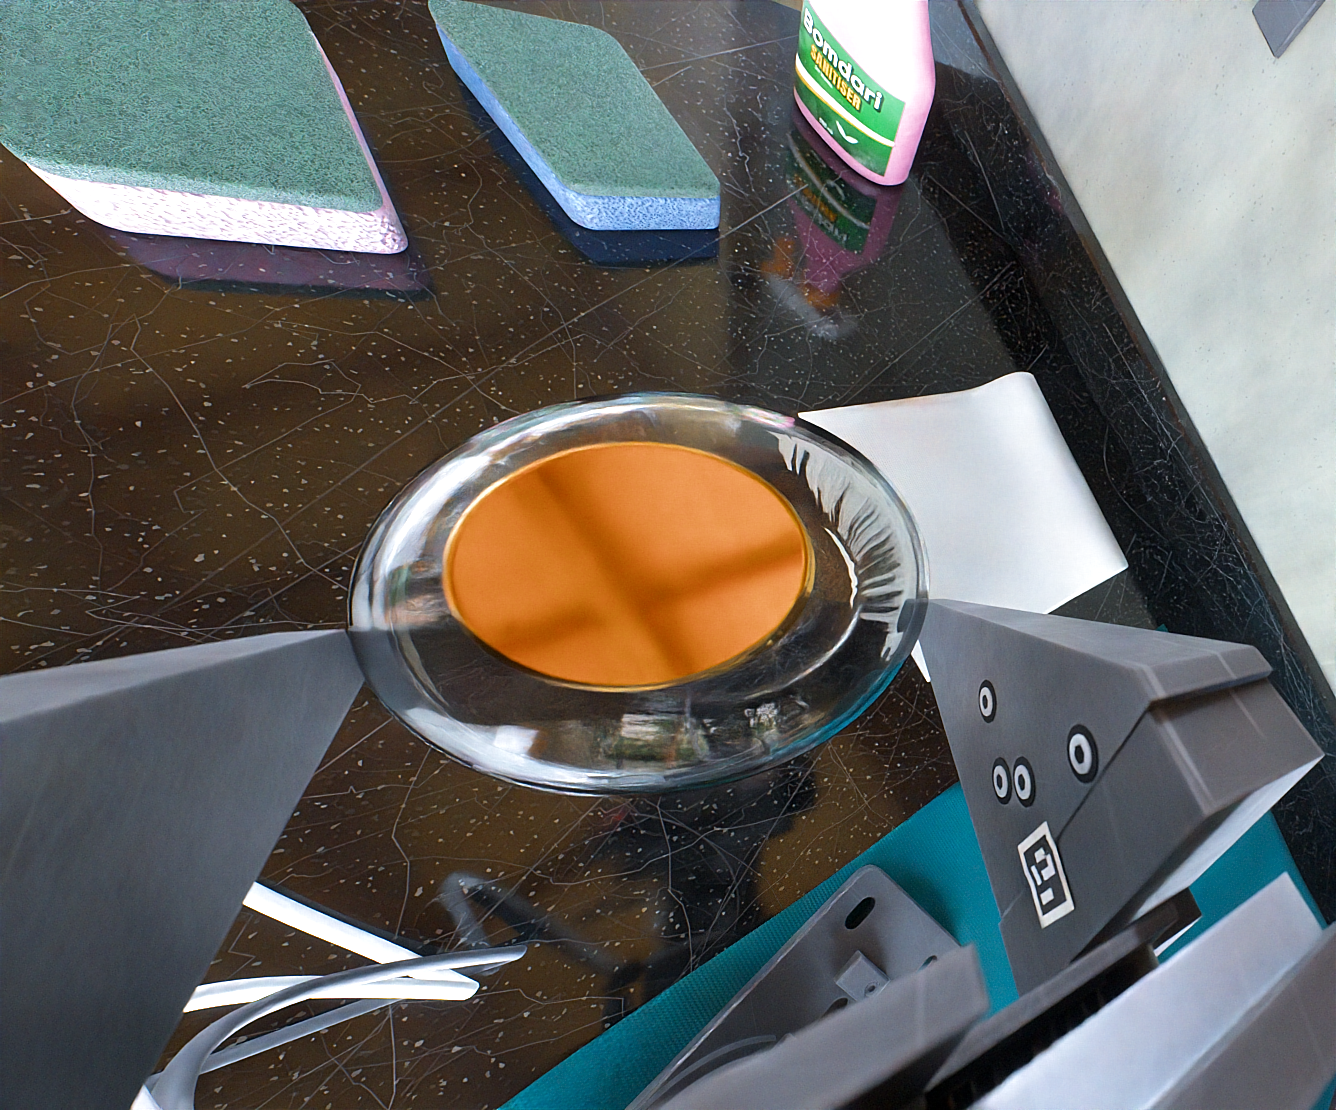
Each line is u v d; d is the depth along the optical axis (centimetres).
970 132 43.8
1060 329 45.9
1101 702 6.9
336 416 19.5
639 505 6.0
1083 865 7.2
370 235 20.6
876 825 26.6
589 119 25.2
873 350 34.5
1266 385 37.9
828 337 32.7
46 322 16.4
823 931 23.3
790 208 33.7
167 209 17.6
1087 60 37.0
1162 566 46.2
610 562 5.8
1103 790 6.9
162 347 17.6
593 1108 18.6
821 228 34.7
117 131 16.6
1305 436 37.5
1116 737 6.6
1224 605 46.2
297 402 19.0
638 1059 19.5
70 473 16.0
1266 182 32.7
